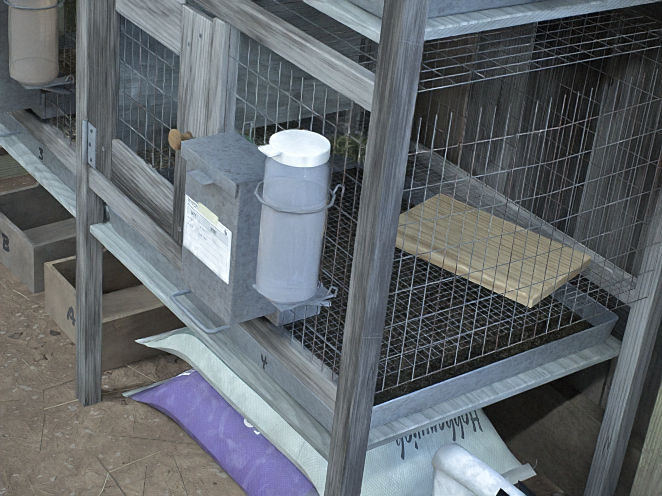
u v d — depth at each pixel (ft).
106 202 7.297
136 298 9.304
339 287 7.168
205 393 7.817
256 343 6.395
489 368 6.419
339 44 8.125
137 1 6.450
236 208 5.595
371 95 5.062
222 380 7.422
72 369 8.532
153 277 7.136
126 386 8.428
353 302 5.435
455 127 7.760
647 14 6.328
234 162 5.682
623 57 6.941
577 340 6.785
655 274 6.625
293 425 6.139
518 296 6.492
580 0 5.544
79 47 7.080
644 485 6.687
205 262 5.921
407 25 4.787
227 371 7.406
